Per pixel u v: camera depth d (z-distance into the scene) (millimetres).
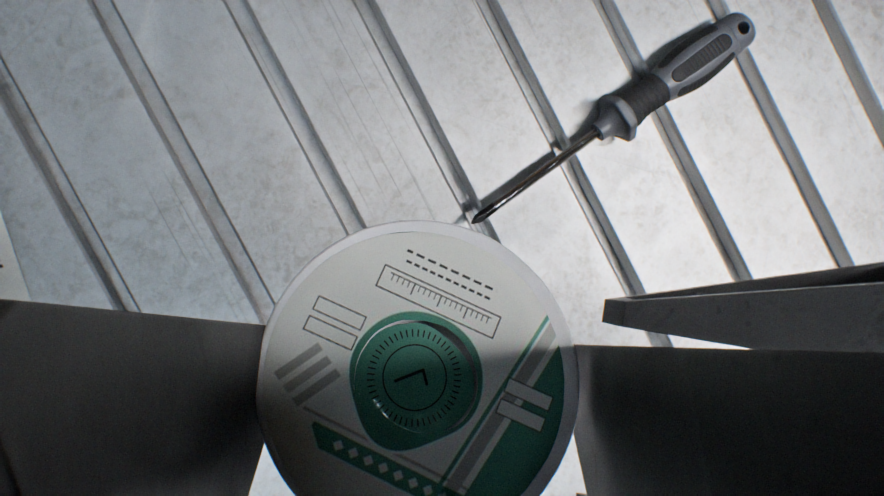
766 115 391
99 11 346
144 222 336
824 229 393
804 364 54
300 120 358
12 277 327
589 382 118
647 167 371
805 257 382
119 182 334
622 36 377
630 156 370
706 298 129
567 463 362
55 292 330
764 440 59
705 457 71
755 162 379
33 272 328
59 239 330
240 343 99
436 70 356
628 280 381
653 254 370
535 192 362
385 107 352
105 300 333
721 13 384
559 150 377
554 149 376
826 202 384
